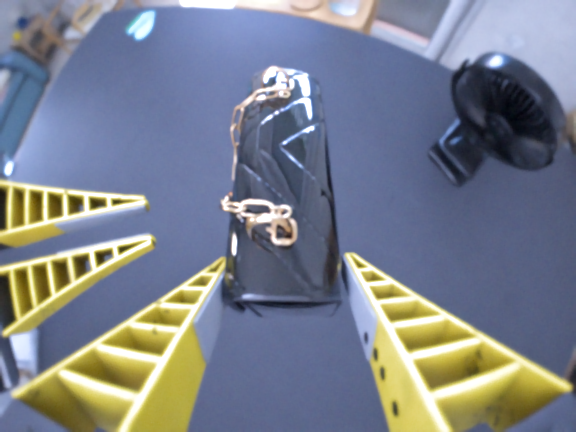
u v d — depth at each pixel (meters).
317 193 0.094
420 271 0.424
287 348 0.426
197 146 0.487
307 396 0.411
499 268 0.409
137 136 0.504
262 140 0.101
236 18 0.528
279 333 0.431
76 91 0.555
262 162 0.096
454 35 1.005
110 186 0.495
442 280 0.419
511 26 0.708
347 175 0.456
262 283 0.076
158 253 0.466
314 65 0.490
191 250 0.461
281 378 0.420
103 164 0.505
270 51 0.503
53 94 0.572
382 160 0.454
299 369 0.420
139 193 0.486
